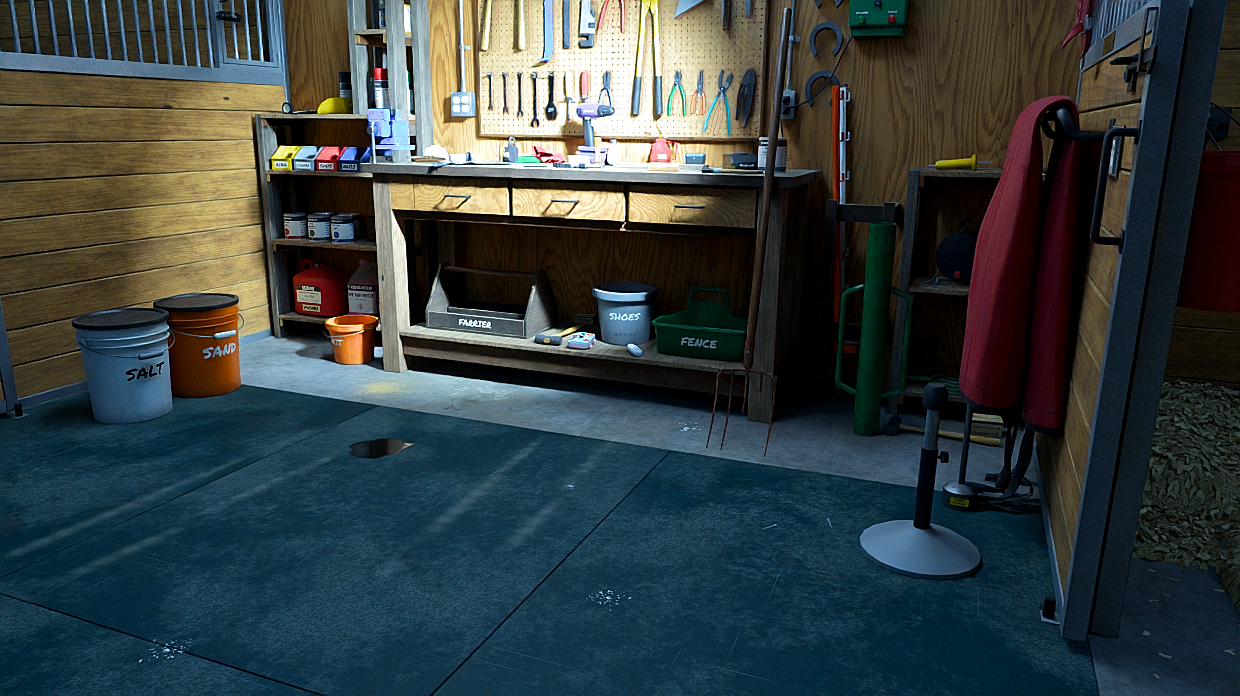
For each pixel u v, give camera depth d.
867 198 3.430
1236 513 2.318
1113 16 2.167
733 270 3.703
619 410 3.327
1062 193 2.057
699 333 3.315
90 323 3.050
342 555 2.182
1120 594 1.831
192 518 2.373
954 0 3.155
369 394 3.485
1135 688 1.689
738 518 2.418
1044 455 2.555
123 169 3.551
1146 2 1.763
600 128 3.754
